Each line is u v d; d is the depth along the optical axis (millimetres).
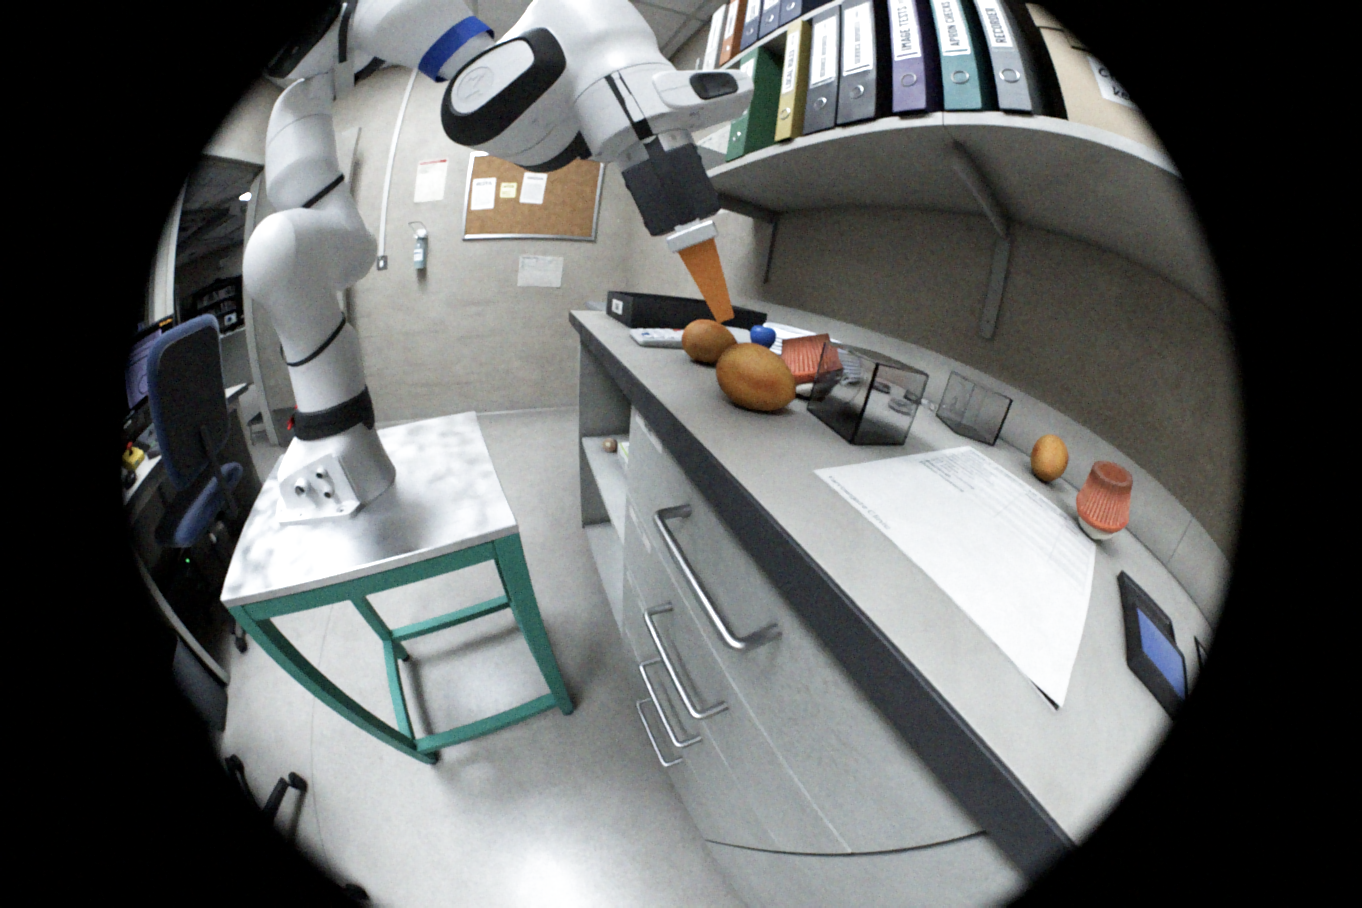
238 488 576
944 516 182
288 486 232
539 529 1313
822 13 205
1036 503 214
